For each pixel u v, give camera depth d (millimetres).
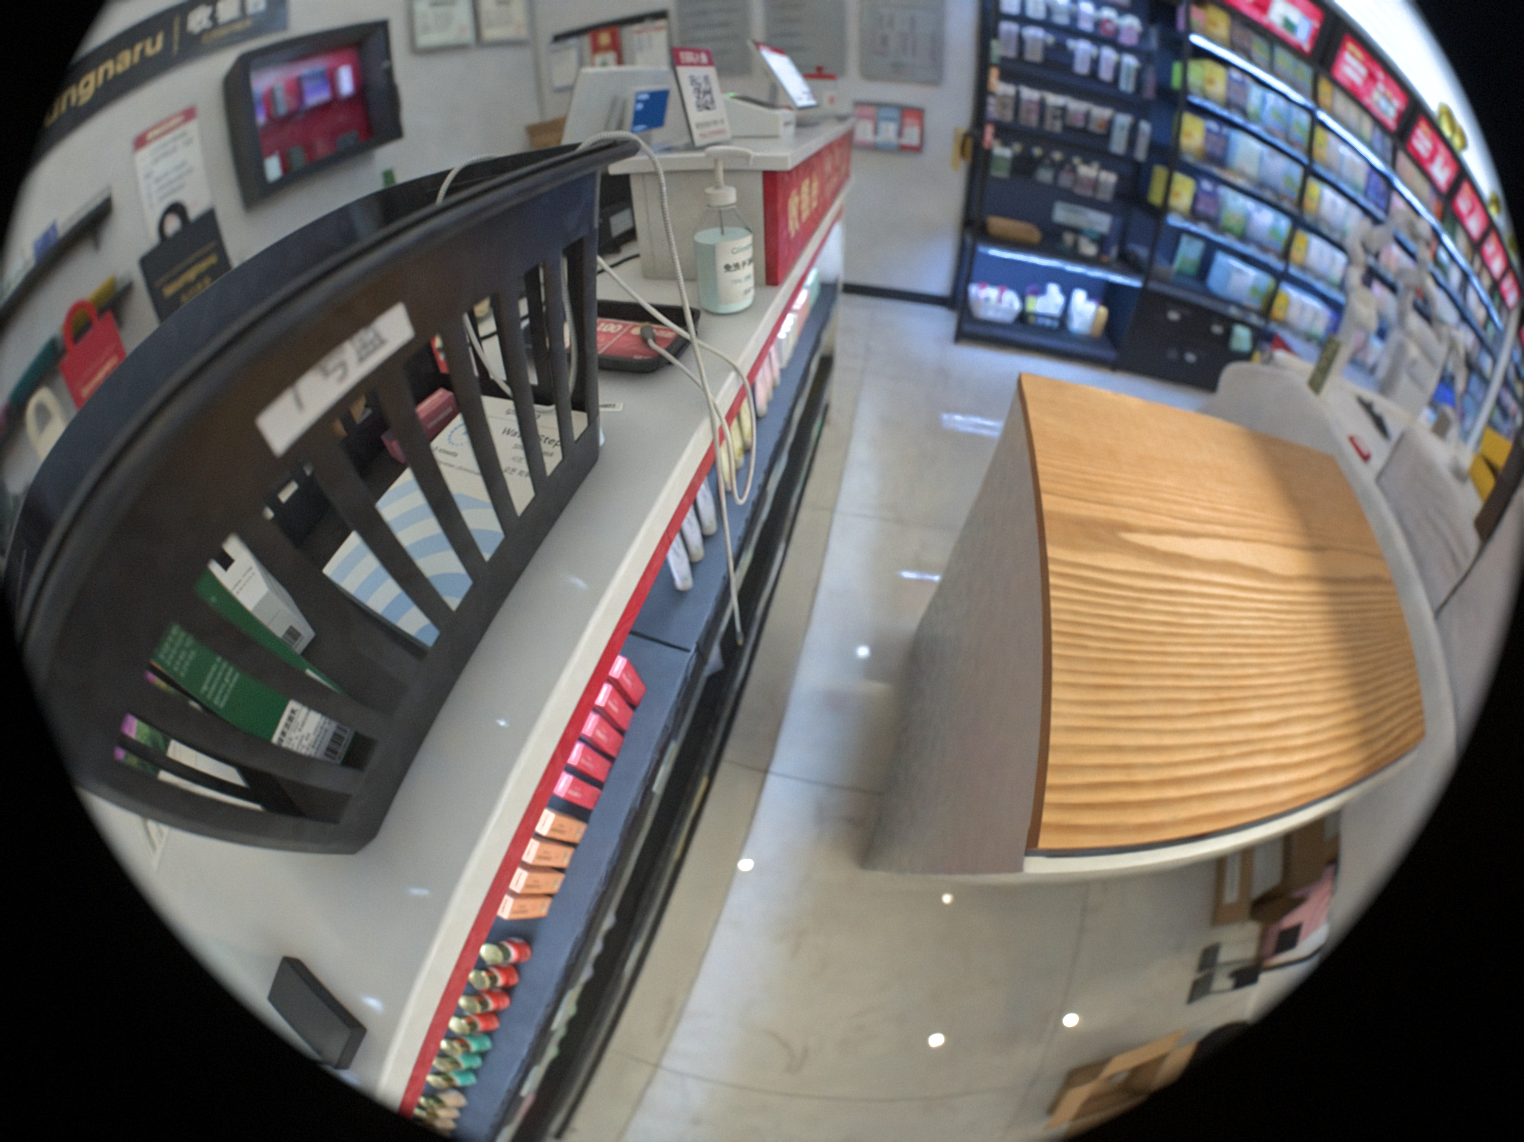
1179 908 364
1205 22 886
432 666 187
